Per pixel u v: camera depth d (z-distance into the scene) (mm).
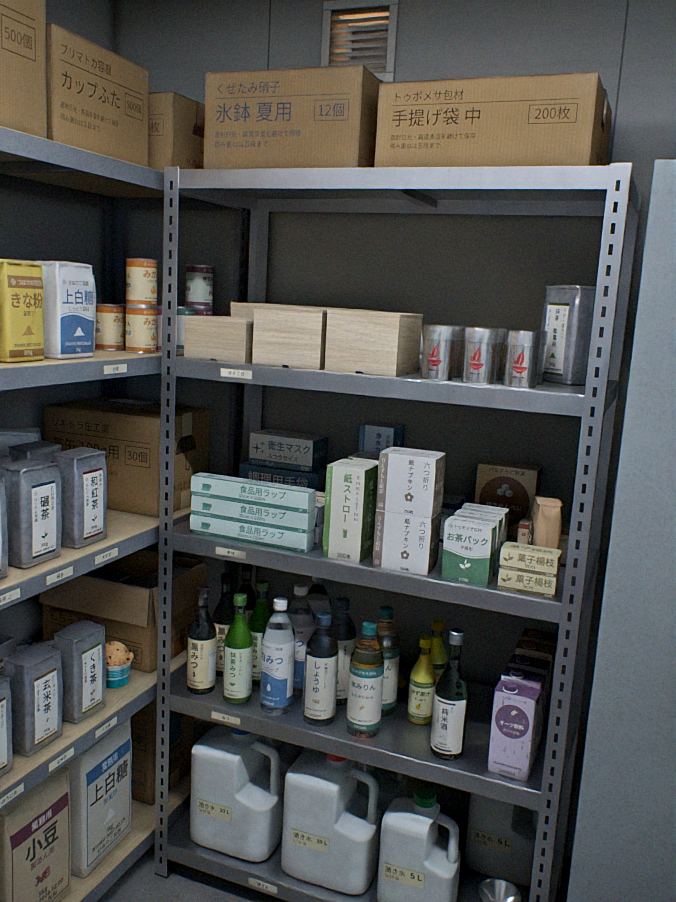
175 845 2147
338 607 2032
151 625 2153
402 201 2104
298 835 2020
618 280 1526
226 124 1853
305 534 1885
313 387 1793
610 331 1542
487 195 1933
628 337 1966
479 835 2084
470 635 2232
